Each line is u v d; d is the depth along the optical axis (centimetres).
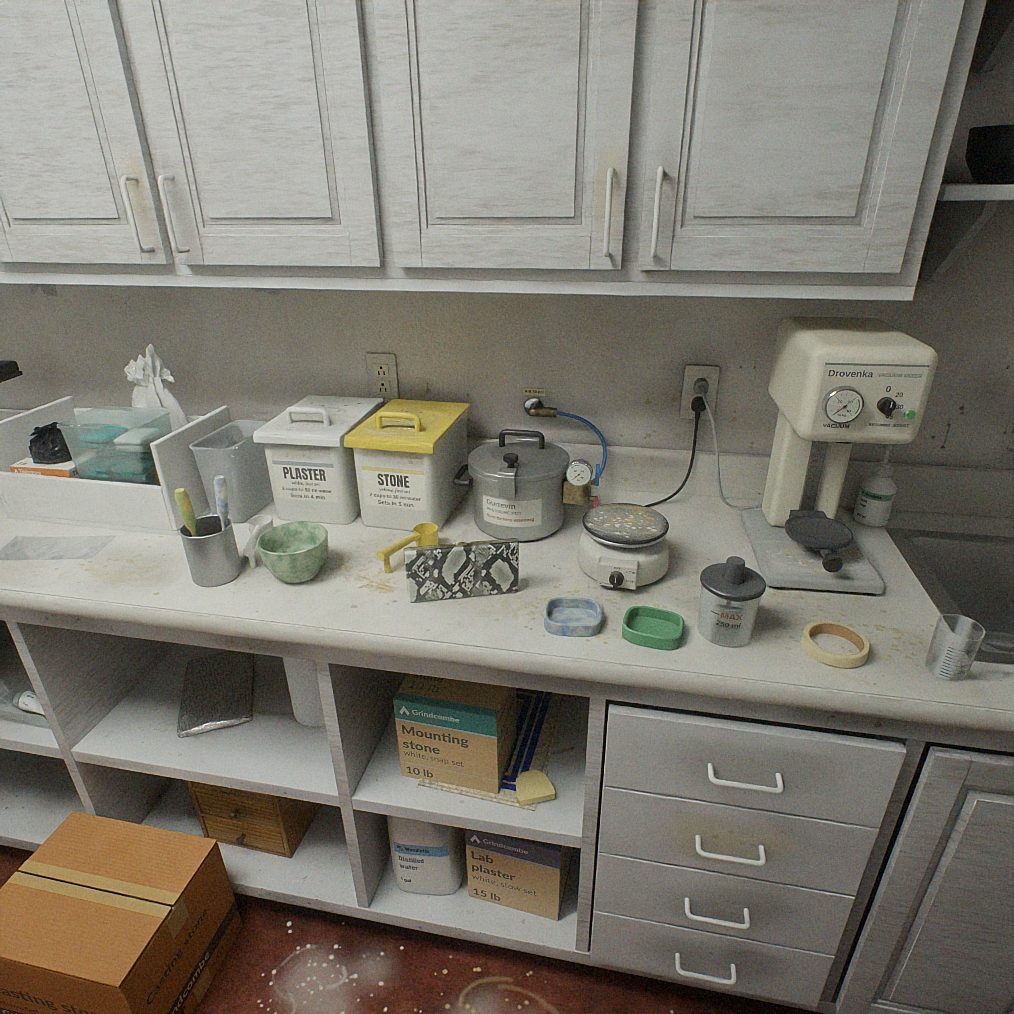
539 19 88.8
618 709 103.0
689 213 95.8
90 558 125.7
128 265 118.6
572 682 104.1
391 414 127.7
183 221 110.8
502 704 122.8
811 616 106.5
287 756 137.1
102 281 121.0
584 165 96.1
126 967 117.4
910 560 121.0
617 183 95.5
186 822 162.5
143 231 113.0
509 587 112.6
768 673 94.5
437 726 123.6
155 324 157.4
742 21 84.6
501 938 137.4
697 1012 135.8
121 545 130.1
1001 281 119.4
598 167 95.1
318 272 112.2
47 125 108.4
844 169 89.3
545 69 91.2
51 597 114.2
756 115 88.7
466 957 145.9
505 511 125.5
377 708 138.2
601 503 144.2
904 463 136.8
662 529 113.6
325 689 115.9
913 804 99.5
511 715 132.5
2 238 118.9
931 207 91.0
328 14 93.4
